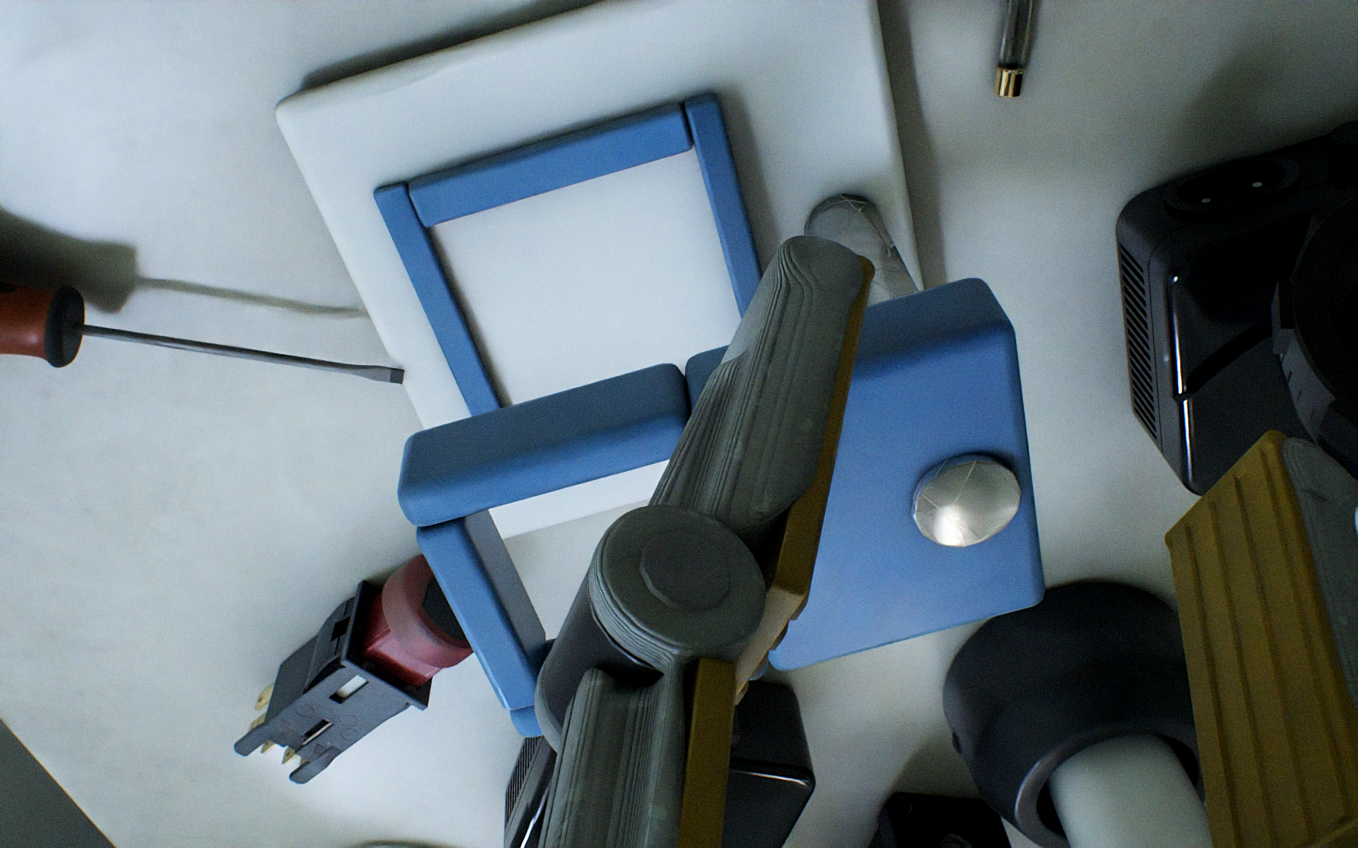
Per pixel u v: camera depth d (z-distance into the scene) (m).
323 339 0.292
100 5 0.244
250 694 0.355
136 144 0.260
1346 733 0.130
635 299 0.281
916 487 0.194
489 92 0.250
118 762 0.365
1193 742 0.340
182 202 0.269
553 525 0.331
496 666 0.206
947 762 0.406
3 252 0.271
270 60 0.253
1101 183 0.290
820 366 0.139
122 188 0.265
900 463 0.191
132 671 0.345
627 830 0.100
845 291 0.151
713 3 0.244
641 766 0.104
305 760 0.348
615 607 0.108
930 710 0.390
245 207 0.271
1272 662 0.145
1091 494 0.345
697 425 0.137
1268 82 0.280
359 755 0.374
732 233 0.266
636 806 0.101
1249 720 0.145
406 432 0.309
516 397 0.292
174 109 0.257
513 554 0.335
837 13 0.248
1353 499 0.159
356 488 0.317
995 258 0.298
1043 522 0.349
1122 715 0.333
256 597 0.335
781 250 0.154
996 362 0.182
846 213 0.263
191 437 0.303
